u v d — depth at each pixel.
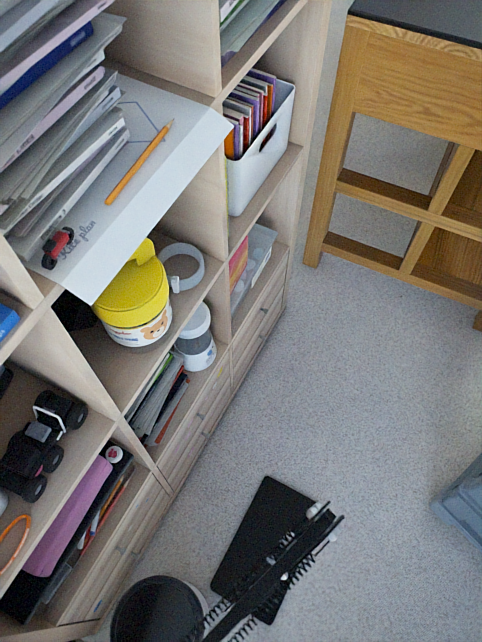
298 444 1.523
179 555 1.375
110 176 0.561
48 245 0.483
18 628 0.821
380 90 1.158
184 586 1.060
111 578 1.187
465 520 1.341
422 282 1.635
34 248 0.491
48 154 0.459
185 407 1.164
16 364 0.816
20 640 0.814
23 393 0.809
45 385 0.816
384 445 1.521
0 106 0.418
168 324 0.827
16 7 0.382
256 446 1.520
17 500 0.730
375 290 1.789
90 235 0.521
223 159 0.727
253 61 0.676
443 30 1.005
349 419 1.561
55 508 0.724
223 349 1.236
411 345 1.684
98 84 0.503
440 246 1.687
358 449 1.516
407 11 1.036
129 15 0.589
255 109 0.844
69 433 0.778
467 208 1.391
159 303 0.746
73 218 0.532
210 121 0.610
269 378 1.626
